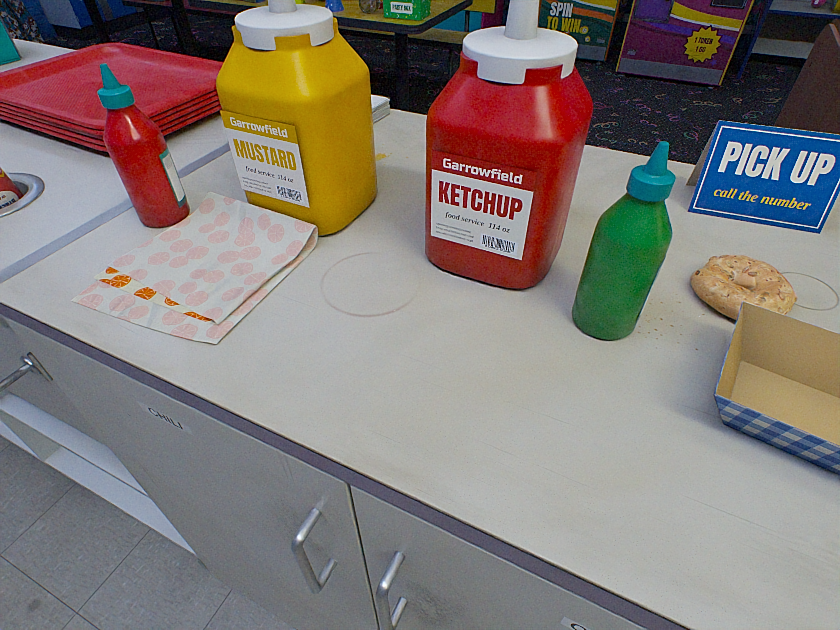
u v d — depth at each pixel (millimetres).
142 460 702
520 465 378
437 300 518
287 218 583
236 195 680
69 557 1292
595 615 351
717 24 3480
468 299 519
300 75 486
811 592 312
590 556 329
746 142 591
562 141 416
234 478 547
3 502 1403
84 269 561
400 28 2358
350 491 424
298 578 727
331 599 716
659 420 407
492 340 475
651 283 430
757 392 427
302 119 500
